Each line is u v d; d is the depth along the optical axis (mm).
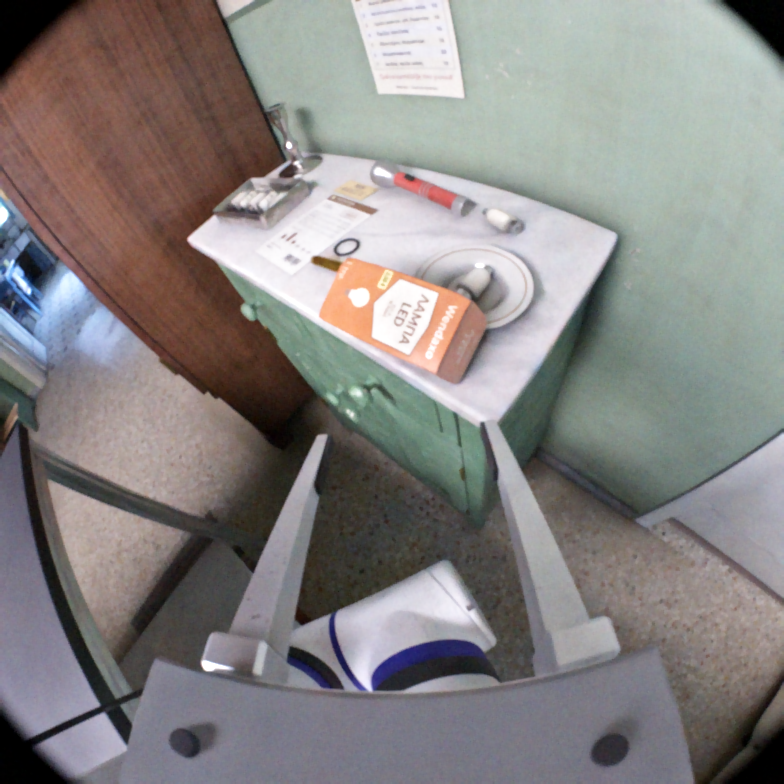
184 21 313
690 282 329
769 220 190
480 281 325
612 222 358
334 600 991
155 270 612
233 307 823
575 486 1011
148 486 1318
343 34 333
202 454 1336
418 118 417
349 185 501
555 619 72
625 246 370
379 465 1176
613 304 458
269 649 73
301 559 110
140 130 415
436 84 346
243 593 825
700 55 123
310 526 124
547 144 334
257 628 78
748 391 347
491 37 248
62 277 3084
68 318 2379
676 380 457
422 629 294
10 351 1632
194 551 1137
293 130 597
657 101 198
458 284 328
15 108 185
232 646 71
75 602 252
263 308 612
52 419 1750
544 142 334
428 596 326
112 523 1266
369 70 378
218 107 501
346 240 427
